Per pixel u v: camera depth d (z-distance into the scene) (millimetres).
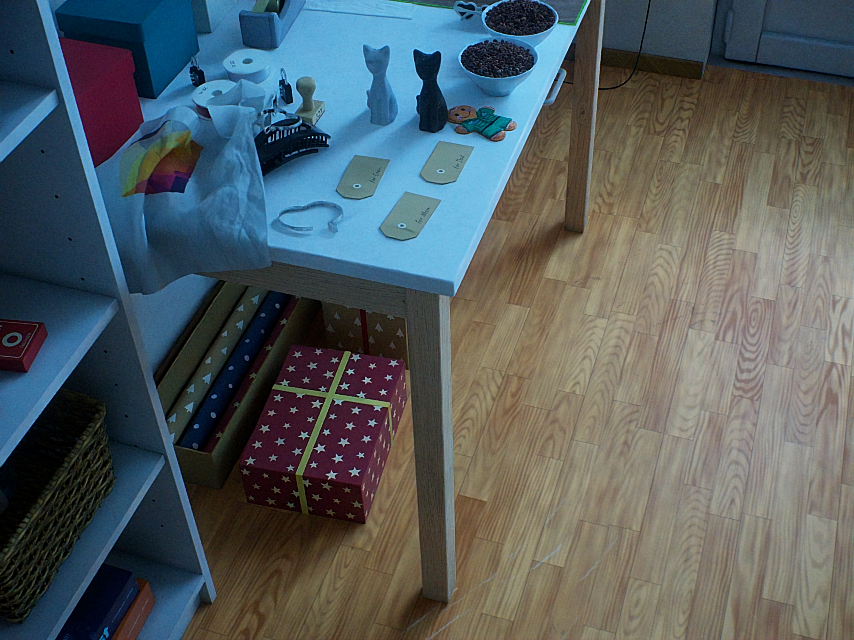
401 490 2038
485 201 1432
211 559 1942
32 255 1400
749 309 2349
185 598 1784
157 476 1657
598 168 2718
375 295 1436
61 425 1548
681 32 2928
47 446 1586
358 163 1495
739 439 2098
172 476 1643
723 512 1980
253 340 2265
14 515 1532
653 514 1982
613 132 2825
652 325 2324
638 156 2748
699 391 2188
